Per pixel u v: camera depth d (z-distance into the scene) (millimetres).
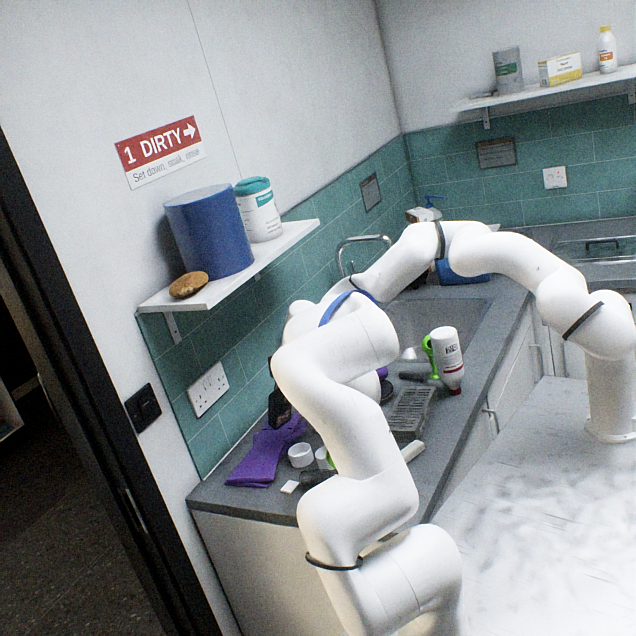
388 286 1370
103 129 1434
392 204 2741
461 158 2784
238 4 1866
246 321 1853
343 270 2197
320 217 2224
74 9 1375
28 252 1256
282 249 1643
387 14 2657
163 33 1602
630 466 1285
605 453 1337
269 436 1748
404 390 1762
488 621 1050
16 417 4238
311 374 819
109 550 3011
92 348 1381
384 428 817
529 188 2712
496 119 2645
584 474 1298
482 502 1301
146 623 2538
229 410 1778
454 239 1334
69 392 1401
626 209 2577
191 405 1647
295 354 850
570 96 2488
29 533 3304
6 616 2783
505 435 1477
